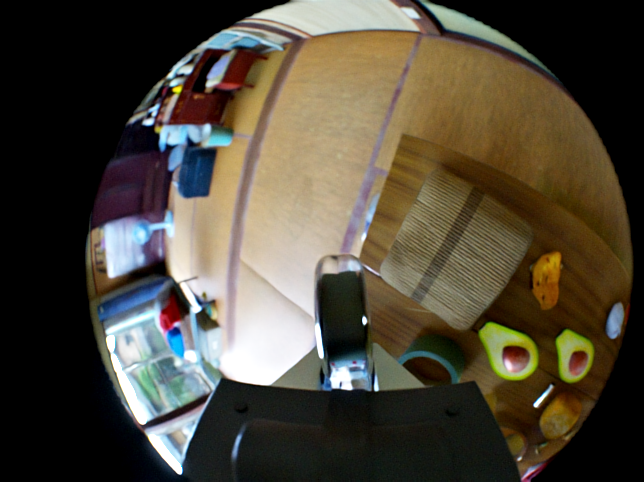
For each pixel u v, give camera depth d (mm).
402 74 876
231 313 2009
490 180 256
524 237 219
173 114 1118
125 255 2302
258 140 1421
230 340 2156
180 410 1744
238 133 1531
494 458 52
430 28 642
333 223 1240
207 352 2141
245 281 1760
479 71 693
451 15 427
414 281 298
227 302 2002
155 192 2360
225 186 1707
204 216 1984
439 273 276
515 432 260
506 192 249
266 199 1467
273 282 1577
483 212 239
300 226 1357
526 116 661
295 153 1280
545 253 236
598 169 505
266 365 1883
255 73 1349
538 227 235
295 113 1226
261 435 52
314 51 1061
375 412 82
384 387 120
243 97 1454
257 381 2067
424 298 294
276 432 55
